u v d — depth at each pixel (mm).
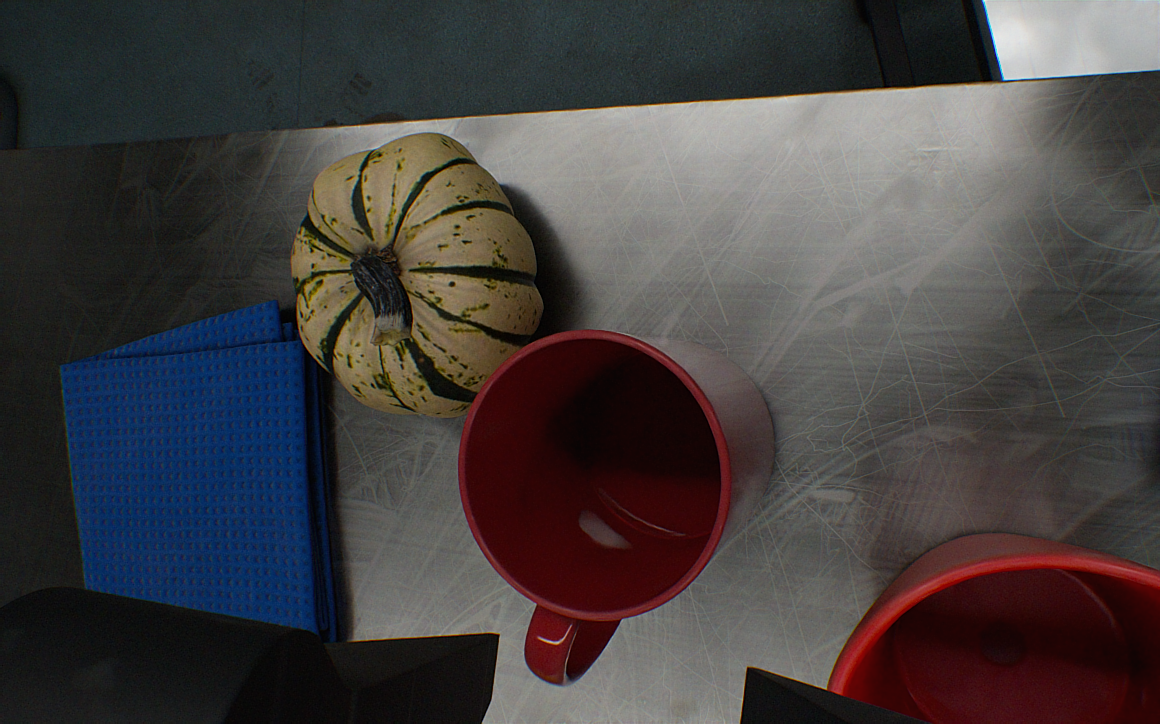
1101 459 253
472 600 333
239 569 364
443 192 272
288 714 54
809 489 285
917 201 275
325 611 354
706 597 298
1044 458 259
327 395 363
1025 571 252
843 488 281
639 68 1258
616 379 307
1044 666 249
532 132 328
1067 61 355
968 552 192
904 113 277
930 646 261
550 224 324
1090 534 254
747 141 296
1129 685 240
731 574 295
